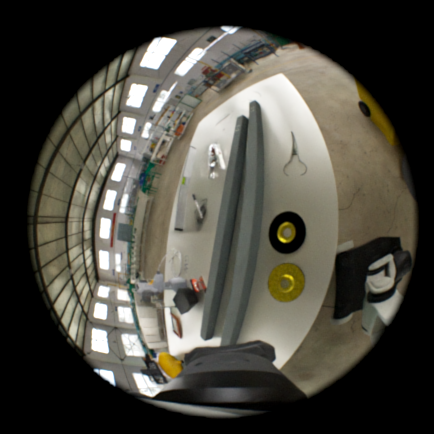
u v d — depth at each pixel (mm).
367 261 356
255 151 355
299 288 231
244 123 445
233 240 422
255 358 53
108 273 16423
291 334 196
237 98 592
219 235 415
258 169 350
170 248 844
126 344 5215
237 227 419
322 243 217
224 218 411
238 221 420
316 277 209
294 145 292
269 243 323
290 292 245
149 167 8388
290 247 270
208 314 385
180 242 727
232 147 448
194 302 486
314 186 247
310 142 250
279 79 312
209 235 524
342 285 459
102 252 16109
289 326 212
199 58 2738
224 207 420
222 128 627
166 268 868
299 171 281
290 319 219
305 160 266
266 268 314
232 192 416
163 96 6933
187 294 492
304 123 257
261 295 303
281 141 328
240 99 560
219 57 2655
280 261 289
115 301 11569
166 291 836
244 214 352
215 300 394
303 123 260
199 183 675
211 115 836
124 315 10083
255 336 269
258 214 343
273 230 313
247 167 372
